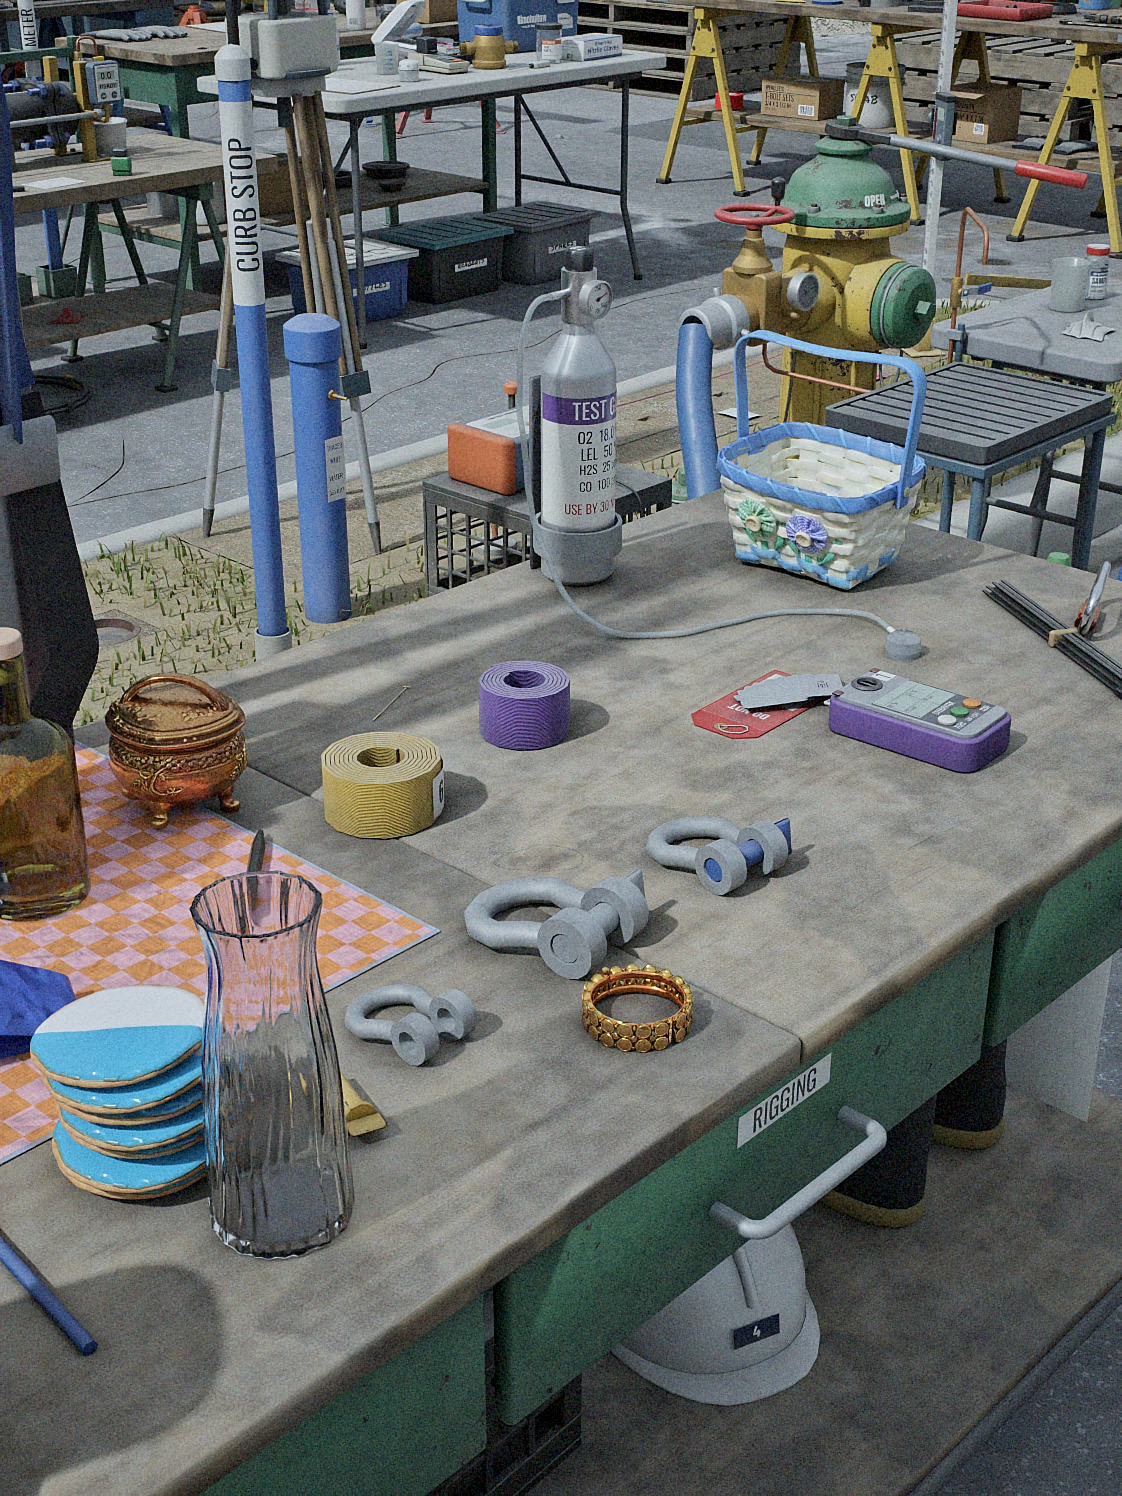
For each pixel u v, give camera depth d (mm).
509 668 1646
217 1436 942
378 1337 1006
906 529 2098
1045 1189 2057
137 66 6325
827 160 3932
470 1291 1055
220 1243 1067
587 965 1289
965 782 1564
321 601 3690
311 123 3876
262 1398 964
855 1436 1748
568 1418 1705
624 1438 1745
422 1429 1084
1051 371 3554
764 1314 1798
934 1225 2005
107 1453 933
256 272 2973
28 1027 1213
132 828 1489
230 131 2874
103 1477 919
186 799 1476
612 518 1932
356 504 4326
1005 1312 1891
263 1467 988
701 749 1617
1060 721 1667
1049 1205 2034
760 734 1640
